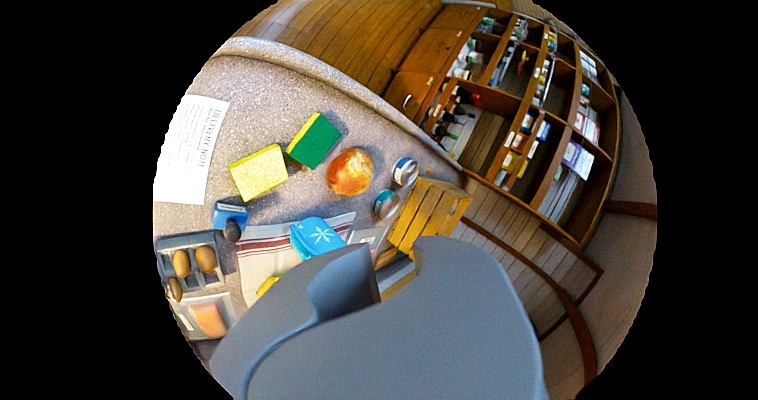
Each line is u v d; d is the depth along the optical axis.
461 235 1.349
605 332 0.235
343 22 0.575
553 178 0.707
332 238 0.309
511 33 0.602
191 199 0.111
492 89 0.802
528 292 1.039
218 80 0.066
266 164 0.188
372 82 1.117
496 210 1.199
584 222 0.676
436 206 0.662
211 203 0.148
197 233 0.135
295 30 0.425
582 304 0.563
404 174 0.482
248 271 0.253
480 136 1.189
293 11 0.271
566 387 0.193
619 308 0.227
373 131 0.344
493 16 0.680
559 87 0.763
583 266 0.718
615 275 0.386
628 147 0.392
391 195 0.494
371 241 0.623
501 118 1.085
